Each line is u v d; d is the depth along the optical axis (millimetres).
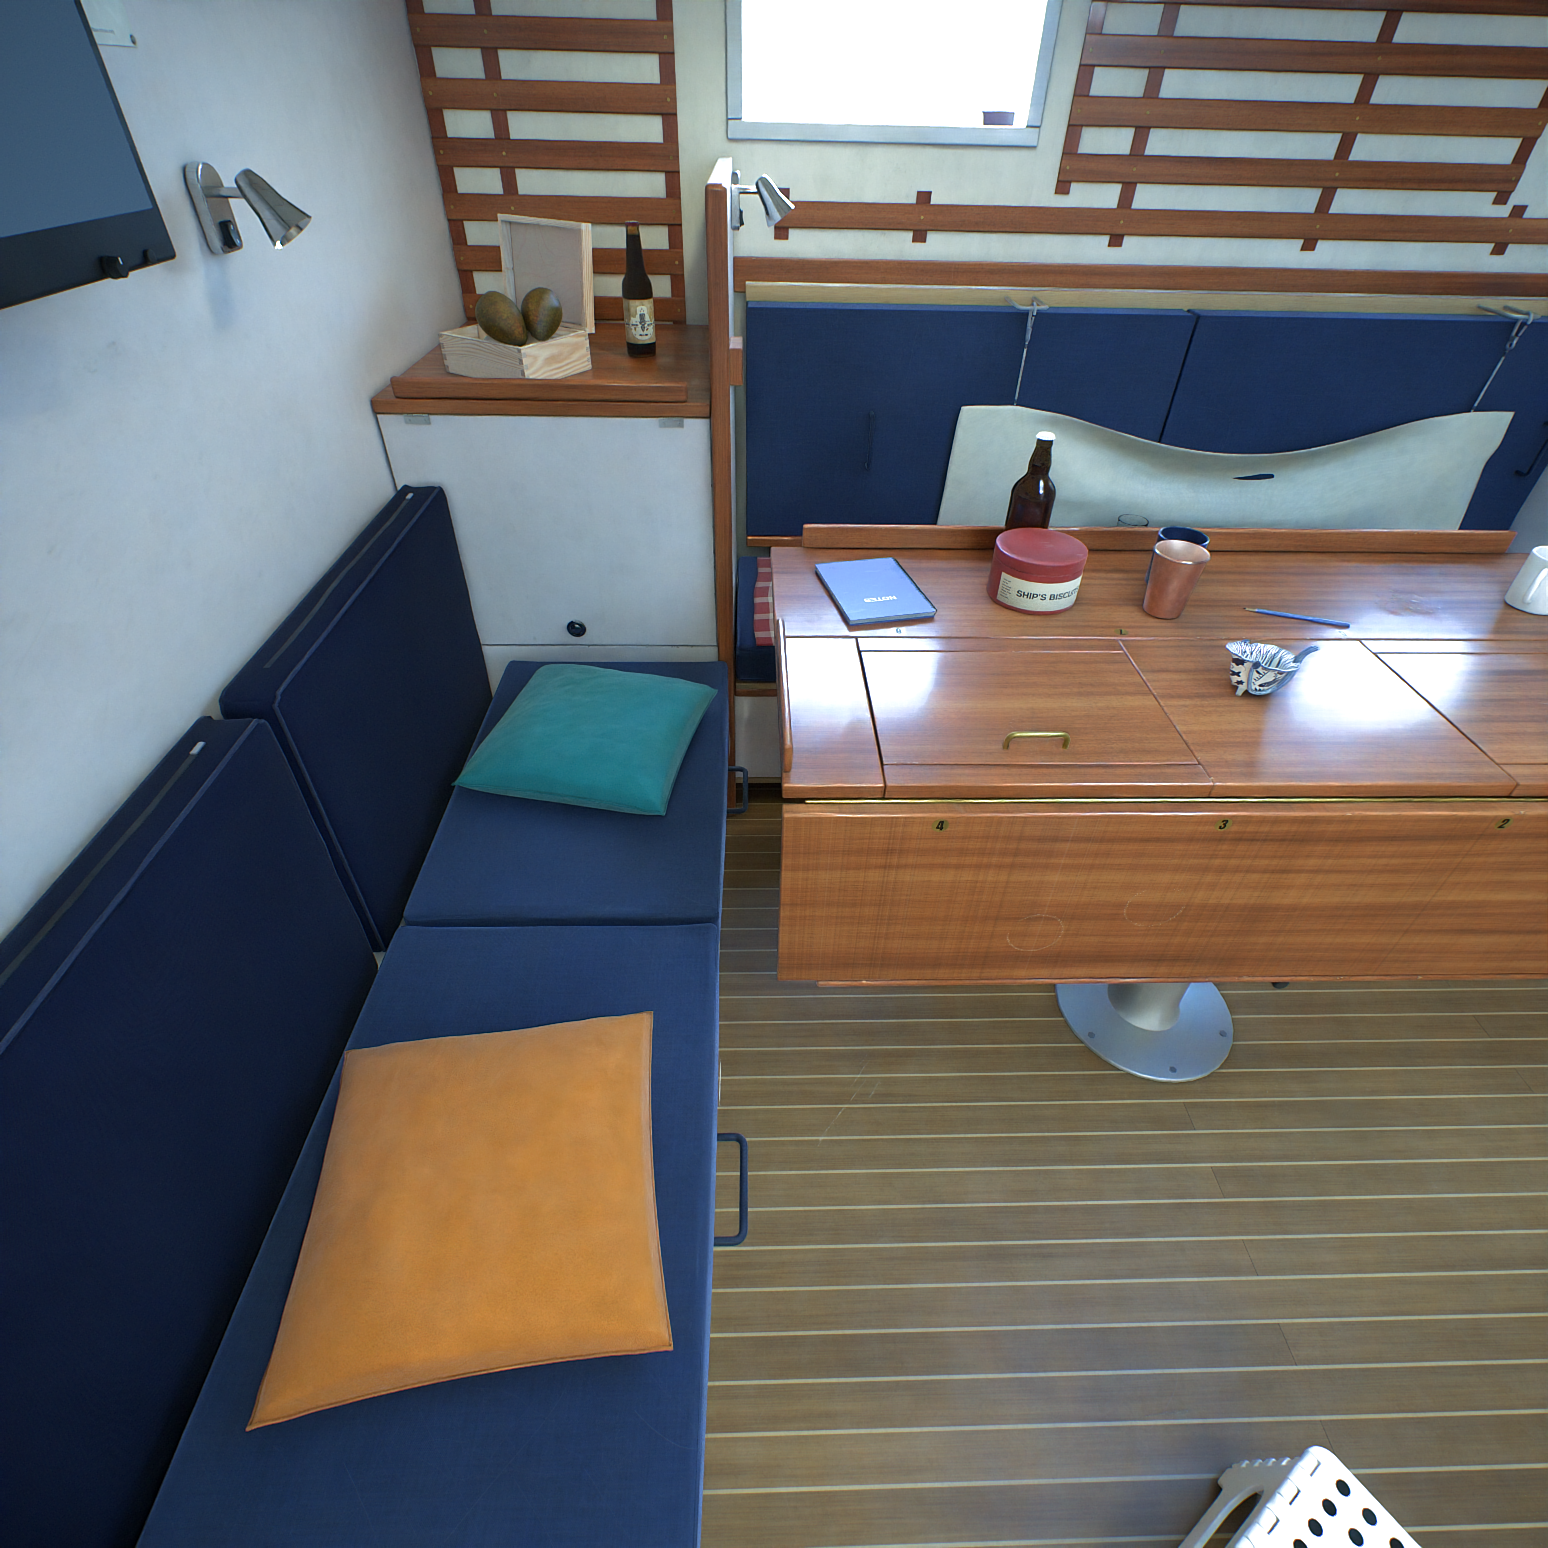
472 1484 715
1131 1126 1460
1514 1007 1672
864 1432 1118
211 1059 847
